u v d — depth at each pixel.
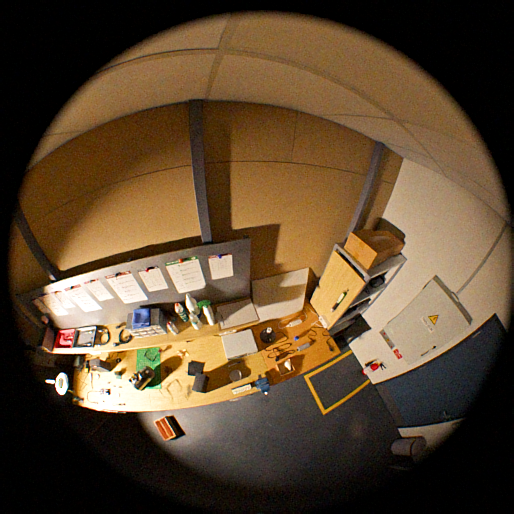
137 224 0.723
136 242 0.785
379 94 0.189
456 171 0.376
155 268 0.855
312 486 0.692
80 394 0.647
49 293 0.524
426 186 0.894
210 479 0.758
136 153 0.495
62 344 0.654
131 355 1.209
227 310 1.261
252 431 1.381
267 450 1.178
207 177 0.726
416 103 0.136
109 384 0.897
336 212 1.207
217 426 1.387
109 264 0.777
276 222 1.078
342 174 0.972
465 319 0.598
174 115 0.455
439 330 0.848
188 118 0.491
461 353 0.622
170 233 0.848
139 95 0.225
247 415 1.549
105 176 0.480
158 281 0.925
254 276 1.374
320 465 0.949
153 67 0.117
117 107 0.236
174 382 1.126
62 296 0.608
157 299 1.021
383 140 0.709
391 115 0.277
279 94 0.390
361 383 1.831
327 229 1.306
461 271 0.715
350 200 1.168
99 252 0.695
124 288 0.843
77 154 0.320
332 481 0.704
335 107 0.419
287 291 1.609
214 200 0.826
